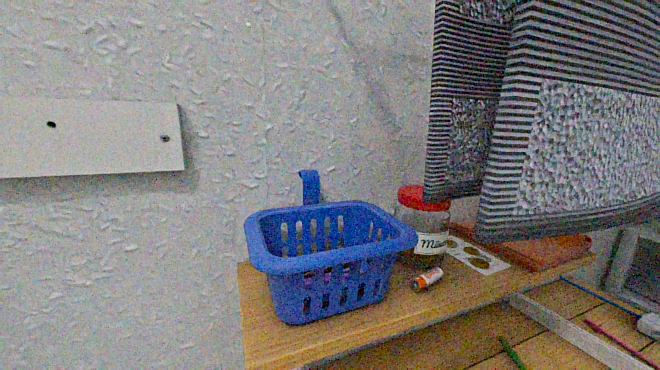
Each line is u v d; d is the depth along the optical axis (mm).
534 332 529
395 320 256
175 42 259
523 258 356
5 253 251
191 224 309
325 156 354
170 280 317
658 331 514
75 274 277
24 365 280
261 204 336
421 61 374
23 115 218
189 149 288
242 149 310
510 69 71
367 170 386
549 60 70
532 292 652
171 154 267
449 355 471
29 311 270
